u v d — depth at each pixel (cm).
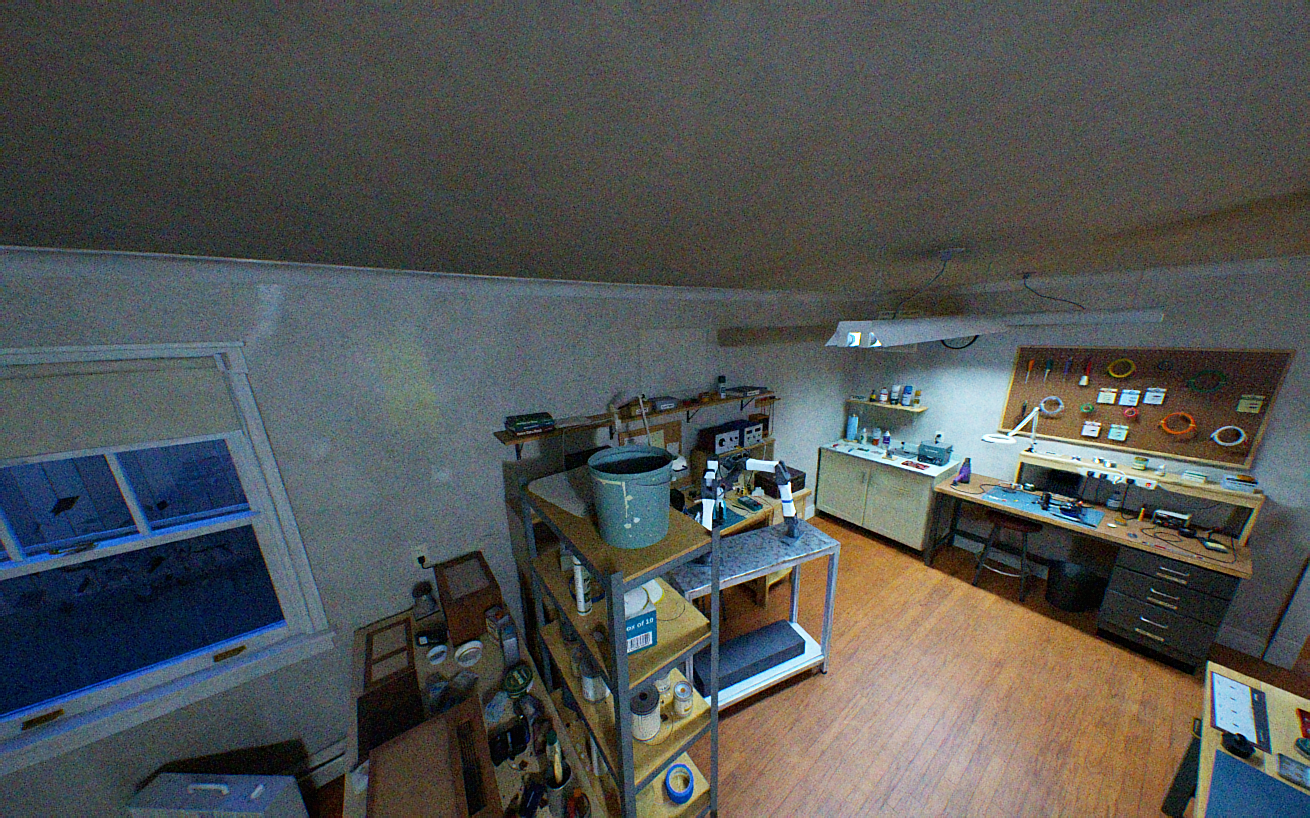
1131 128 55.7
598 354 240.1
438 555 209.5
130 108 45.0
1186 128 56.4
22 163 59.0
